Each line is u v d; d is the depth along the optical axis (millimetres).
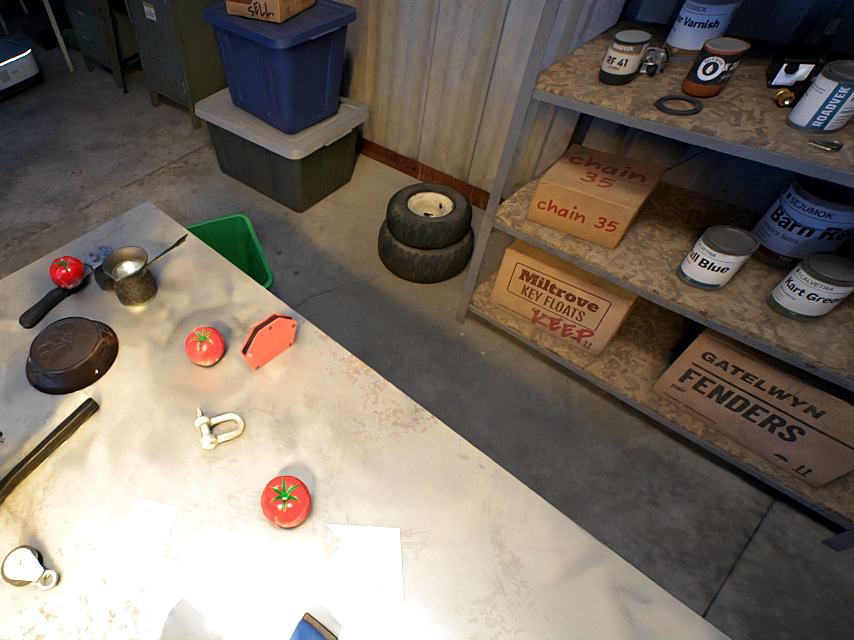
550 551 609
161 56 3000
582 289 1521
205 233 1709
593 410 1643
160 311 948
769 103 1070
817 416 1211
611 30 1383
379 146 2712
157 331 916
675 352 1612
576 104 1193
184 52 2831
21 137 3369
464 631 565
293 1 1977
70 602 630
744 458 1373
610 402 1655
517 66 1935
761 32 1405
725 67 1057
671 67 1216
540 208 1471
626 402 1552
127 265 971
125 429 788
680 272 1307
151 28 2911
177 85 3047
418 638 566
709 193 1716
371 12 2303
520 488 663
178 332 909
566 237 1457
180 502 701
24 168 3090
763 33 1404
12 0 5562
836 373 1105
